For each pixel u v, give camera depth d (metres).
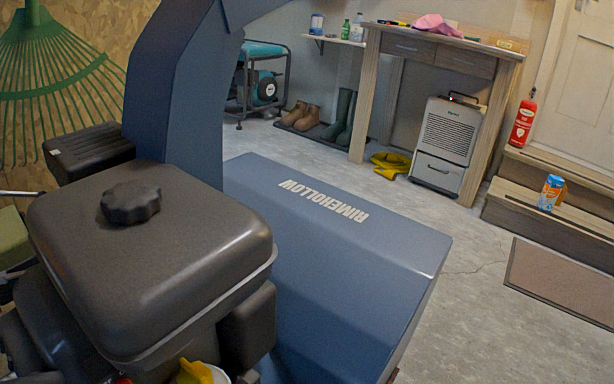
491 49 1.469
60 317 0.274
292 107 3.020
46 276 0.304
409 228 0.730
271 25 2.805
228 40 0.417
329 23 2.496
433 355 1.026
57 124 0.679
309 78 2.800
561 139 1.958
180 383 0.353
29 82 0.531
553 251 1.601
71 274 0.234
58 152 0.395
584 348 1.041
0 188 0.596
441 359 1.013
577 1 1.572
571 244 1.545
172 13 0.401
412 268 0.617
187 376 0.357
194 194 0.355
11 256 0.333
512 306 1.239
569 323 1.158
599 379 0.910
